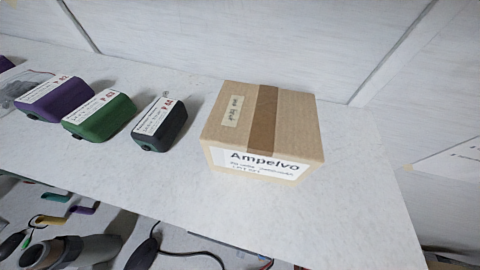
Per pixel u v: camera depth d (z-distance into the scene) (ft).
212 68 1.025
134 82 0.956
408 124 0.985
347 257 0.493
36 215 1.583
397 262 0.493
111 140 0.700
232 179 0.624
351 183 0.643
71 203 1.675
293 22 0.708
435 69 0.713
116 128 0.713
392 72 0.735
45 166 0.612
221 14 0.757
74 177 0.593
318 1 0.629
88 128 0.602
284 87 1.000
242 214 0.550
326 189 0.622
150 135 0.574
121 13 0.882
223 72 1.028
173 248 1.495
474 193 1.382
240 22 0.763
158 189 0.585
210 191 0.591
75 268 1.372
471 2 0.532
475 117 0.842
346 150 0.742
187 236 1.559
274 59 0.869
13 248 1.411
